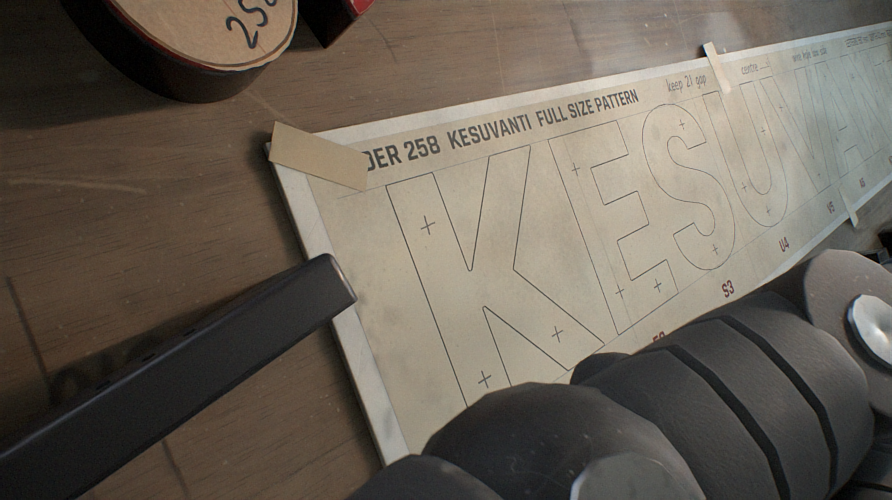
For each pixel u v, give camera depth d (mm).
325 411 302
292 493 284
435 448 59
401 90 375
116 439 194
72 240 251
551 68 470
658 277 490
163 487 252
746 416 63
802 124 744
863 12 1028
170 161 282
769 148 671
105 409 193
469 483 50
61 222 250
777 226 642
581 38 503
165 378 206
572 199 444
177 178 282
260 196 305
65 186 254
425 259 352
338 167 329
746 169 626
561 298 415
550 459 52
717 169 588
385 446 312
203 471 263
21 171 245
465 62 414
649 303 475
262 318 230
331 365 309
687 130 568
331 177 325
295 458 288
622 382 63
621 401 61
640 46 558
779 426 63
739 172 615
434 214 363
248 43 273
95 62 271
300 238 309
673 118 557
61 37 265
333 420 304
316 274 248
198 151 291
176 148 285
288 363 296
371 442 314
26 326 236
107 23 252
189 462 260
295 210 309
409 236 349
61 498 182
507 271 390
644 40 565
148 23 248
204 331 218
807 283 77
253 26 277
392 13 383
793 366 68
